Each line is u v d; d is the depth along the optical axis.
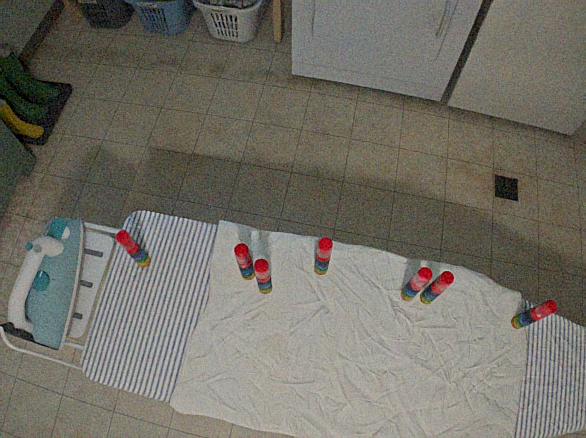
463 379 0.853
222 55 2.336
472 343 0.881
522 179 2.057
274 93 2.234
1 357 1.707
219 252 0.956
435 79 2.049
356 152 2.102
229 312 0.907
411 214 1.981
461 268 0.951
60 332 0.860
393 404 0.836
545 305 0.766
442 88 2.091
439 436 0.808
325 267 0.895
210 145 2.113
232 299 0.917
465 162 2.089
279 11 2.169
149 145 2.114
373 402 0.838
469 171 2.070
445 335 0.889
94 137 2.135
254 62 2.316
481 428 0.812
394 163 2.081
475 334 0.888
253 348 0.877
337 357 0.873
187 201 1.999
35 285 0.845
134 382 0.849
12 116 1.998
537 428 0.810
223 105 2.205
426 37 1.797
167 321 0.899
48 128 2.149
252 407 0.834
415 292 0.853
